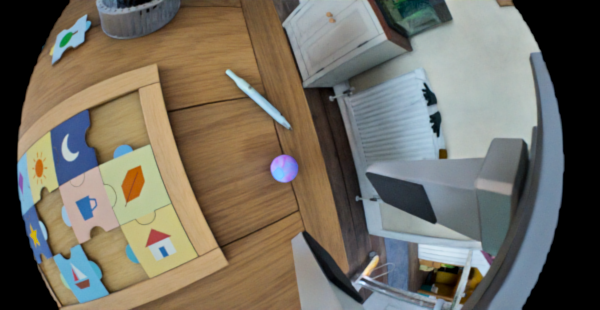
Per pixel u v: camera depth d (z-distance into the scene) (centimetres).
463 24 52.9
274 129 26.9
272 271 24.8
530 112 36.0
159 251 16.4
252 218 24.1
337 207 135.8
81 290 8.8
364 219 153.2
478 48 52.2
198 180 20.8
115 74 15.1
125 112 15.8
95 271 11.1
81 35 10.1
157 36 17.9
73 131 11.3
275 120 27.2
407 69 93.3
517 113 44.3
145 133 17.2
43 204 7.8
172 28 19.0
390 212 133.6
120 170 14.9
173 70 19.5
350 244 141.8
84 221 11.6
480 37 48.1
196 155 20.9
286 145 27.8
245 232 23.3
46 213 7.9
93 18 11.0
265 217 25.1
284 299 25.3
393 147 107.6
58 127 9.8
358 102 118.7
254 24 26.2
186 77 20.5
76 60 10.9
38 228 6.0
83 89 12.5
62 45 7.9
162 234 16.9
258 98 24.7
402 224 126.1
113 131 15.0
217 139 22.4
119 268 13.6
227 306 20.5
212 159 21.9
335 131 140.6
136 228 15.3
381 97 103.7
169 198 18.0
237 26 24.6
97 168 13.3
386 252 171.8
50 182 8.8
